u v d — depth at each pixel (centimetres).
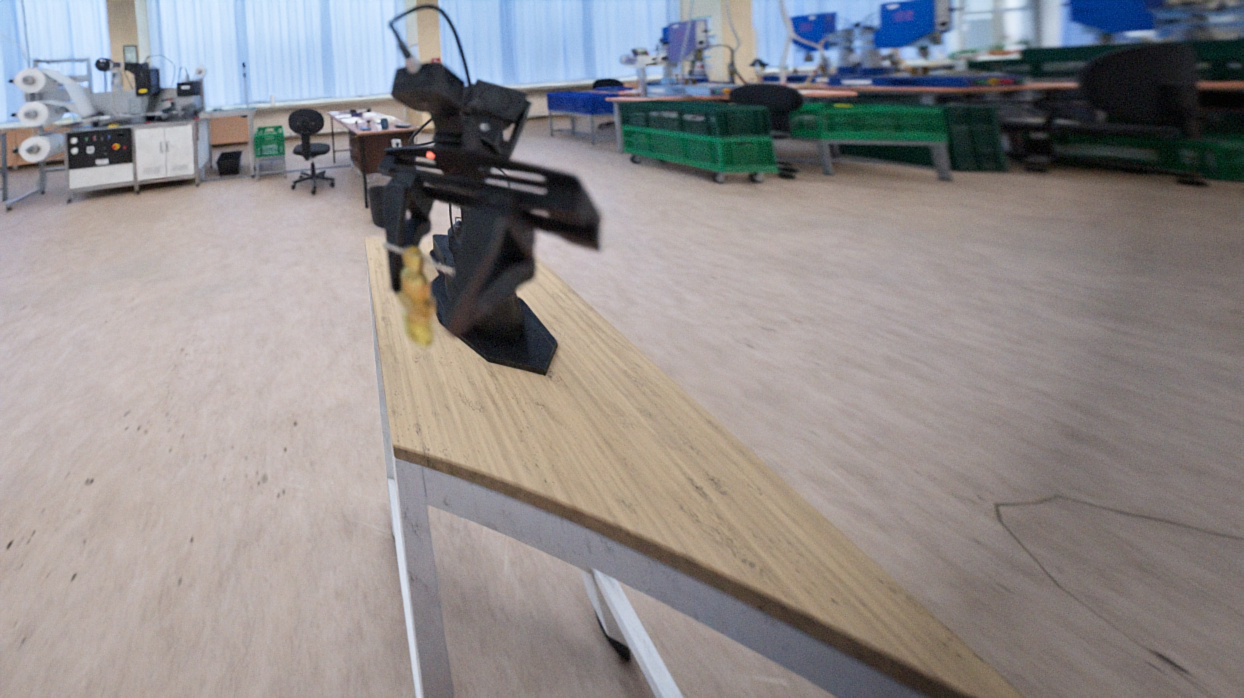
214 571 86.9
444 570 85.2
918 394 136.8
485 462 42.8
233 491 97.6
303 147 293.6
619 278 174.5
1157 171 336.6
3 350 156.5
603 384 52.1
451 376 51.8
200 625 81.8
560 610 82.6
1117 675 92.8
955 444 124.3
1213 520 120.2
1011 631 94.0
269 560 87.1
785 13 395.1
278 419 111.6
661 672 71.0
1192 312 193.6
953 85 372.3
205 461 104.2
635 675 78.5
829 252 209.9
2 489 109.0
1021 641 93.1
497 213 18.2
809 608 37.8
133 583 87.9
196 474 101.9
